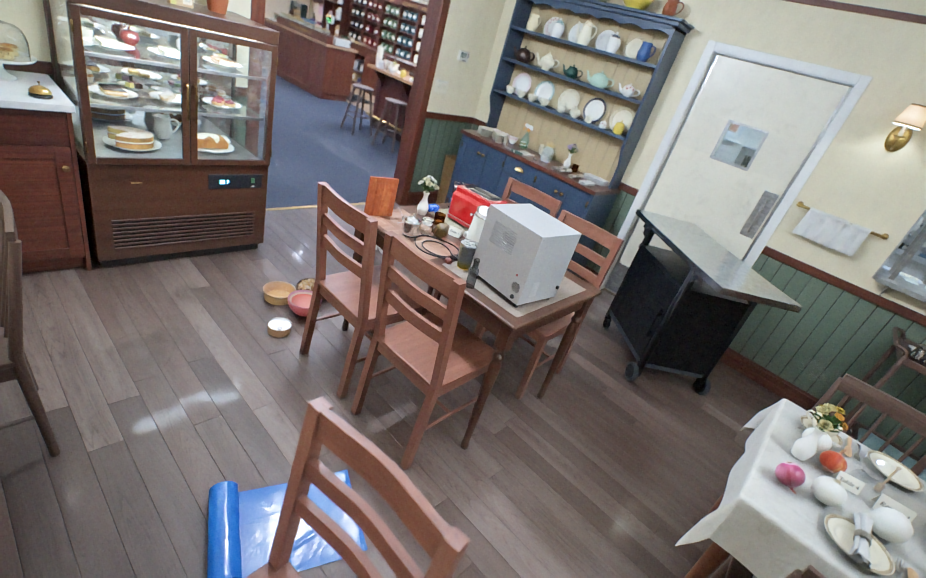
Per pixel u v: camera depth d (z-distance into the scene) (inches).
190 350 87.39
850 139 114.28
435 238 90.36
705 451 103.48
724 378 135.15
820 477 53.67
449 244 89.98
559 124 164.77
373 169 217.63
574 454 91.42
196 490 64.93
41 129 82.25
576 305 88.74
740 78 128.98
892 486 60.68
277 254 126.57
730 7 125.71
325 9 433.19
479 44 173.24
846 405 124.82
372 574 35.32
